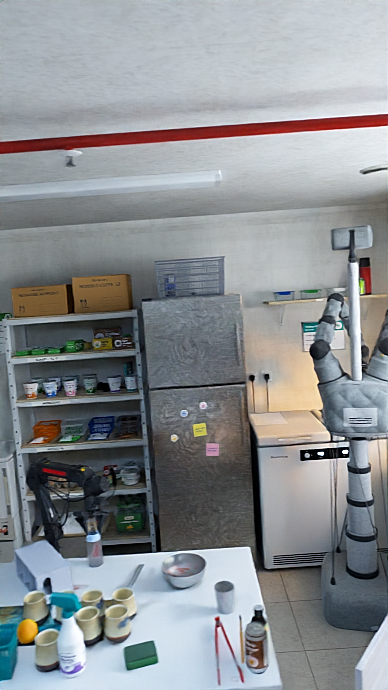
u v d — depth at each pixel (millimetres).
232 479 3132
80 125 1535
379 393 2567
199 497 3144
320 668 2396
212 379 3064
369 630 2617
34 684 1446
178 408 3083
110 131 1612
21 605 1824
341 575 2825
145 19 961
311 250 3692
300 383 3798
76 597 1468
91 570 2026
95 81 1225
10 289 3721
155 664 1491
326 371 2728
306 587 3038
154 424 3094
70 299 3488
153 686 1408
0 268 3704
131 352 3384
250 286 3720
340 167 2377
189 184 2299
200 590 1841
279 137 1812
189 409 3084
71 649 1450
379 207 3655
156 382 3066
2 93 1256
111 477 3517
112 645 1585
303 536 3186
